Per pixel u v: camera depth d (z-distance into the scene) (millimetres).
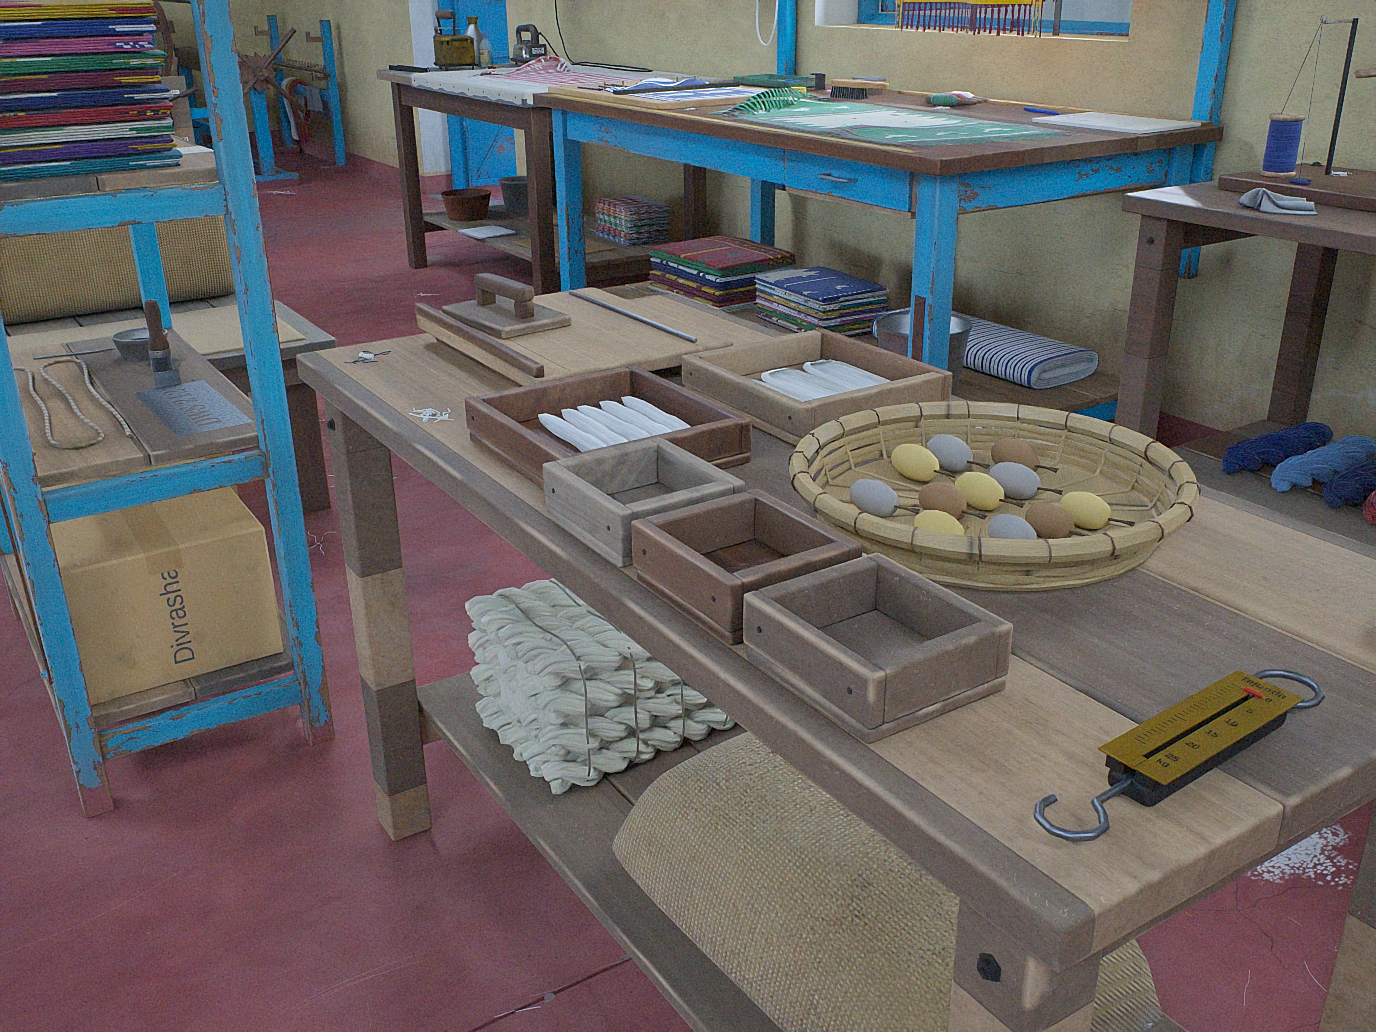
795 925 1167
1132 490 1163
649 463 1146
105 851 1809
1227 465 2529
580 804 1567
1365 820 1842
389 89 7030
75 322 2859
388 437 1363
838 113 3134
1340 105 2347
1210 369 3056
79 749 1838
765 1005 1194
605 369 1417
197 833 1844
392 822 1808
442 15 4872
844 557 936
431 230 5242
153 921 1675
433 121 6817
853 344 1458
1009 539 948
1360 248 2034
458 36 4846
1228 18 2778
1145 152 2795
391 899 1710
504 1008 1529
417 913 1684
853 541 947
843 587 901
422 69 4790
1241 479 2517
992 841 703
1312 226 2093
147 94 1671
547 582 1695
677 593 950
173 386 2078
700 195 4519
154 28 1648
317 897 1715
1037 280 3446
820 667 812
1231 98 2853
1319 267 2666
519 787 1600
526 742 1638
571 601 1657
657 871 1330
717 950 1250
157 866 1777
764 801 1276
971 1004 750
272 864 1779
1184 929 1641
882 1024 1084
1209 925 1648
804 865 1190
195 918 1679
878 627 905
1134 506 1114
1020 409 1225
